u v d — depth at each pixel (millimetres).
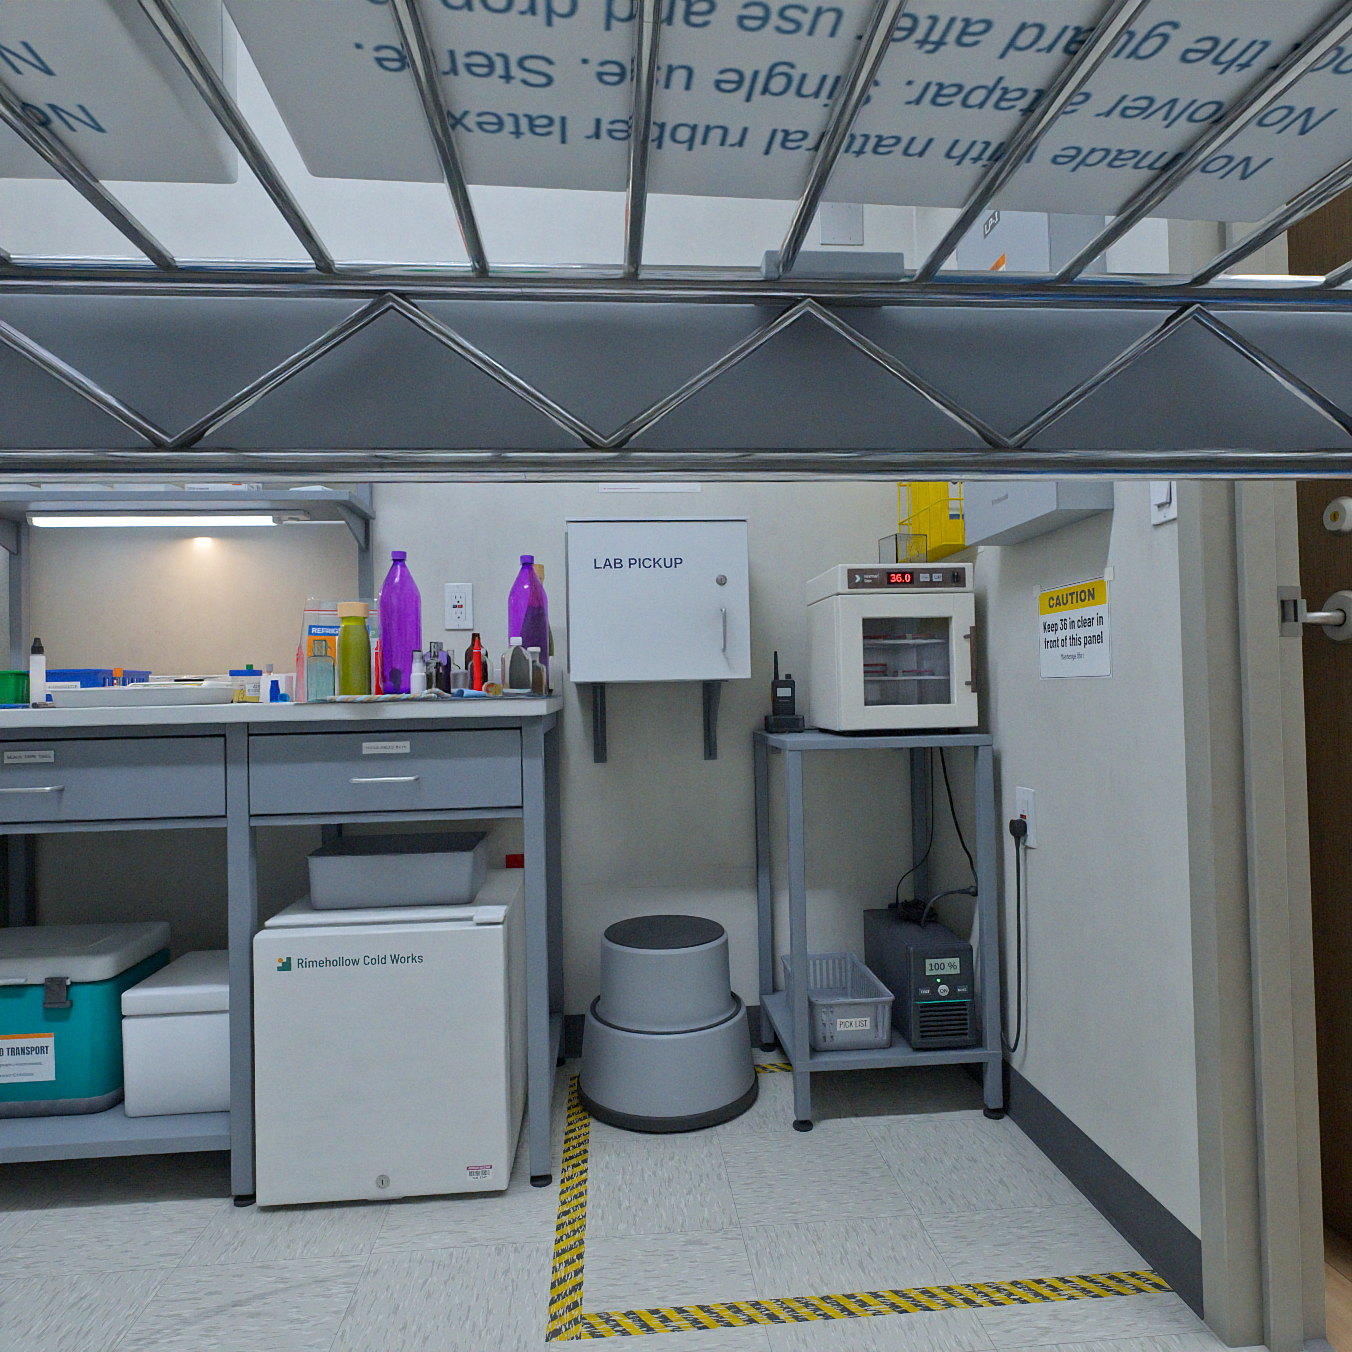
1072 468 150
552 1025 2028
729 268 146
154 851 2098
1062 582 1584
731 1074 1840
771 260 144
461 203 122
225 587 2125
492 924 1583
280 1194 1527
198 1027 1633
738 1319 1247
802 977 1783
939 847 2201
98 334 147
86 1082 1637
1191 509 1215
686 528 1914
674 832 2198
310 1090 1535
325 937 1543
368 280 141
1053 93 103
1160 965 1323
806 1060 1780
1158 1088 1334
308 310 150
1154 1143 1347
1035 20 94
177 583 2116
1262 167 123
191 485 1886
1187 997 1262
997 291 150
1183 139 116
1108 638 1440
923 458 147
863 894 2233
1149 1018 1353
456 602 2161
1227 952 1186
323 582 2143
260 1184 1525
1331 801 1397
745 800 2214
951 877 2128
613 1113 1800
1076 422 160
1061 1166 1615
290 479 141
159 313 148
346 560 2149
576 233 2211
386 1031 1547
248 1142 1554
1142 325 162
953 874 2115
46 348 146
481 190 2195
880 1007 1828
